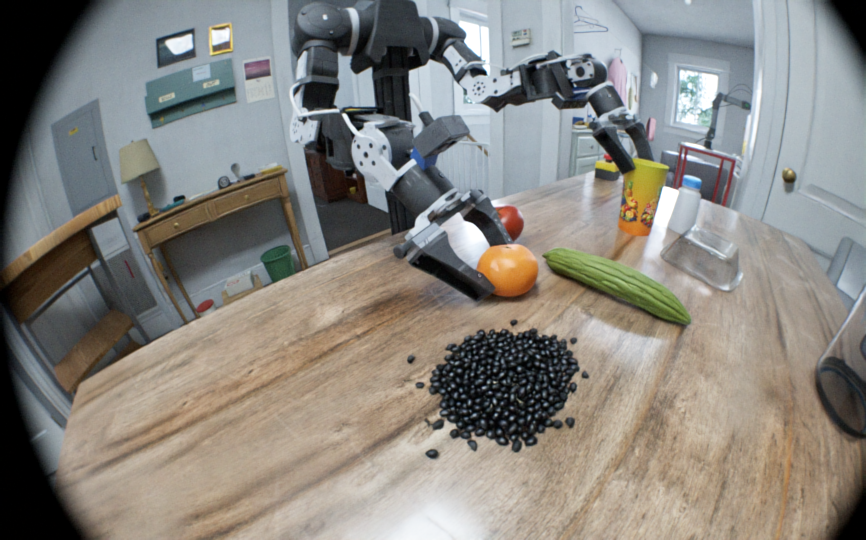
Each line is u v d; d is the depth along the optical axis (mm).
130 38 509
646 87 3111
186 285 1371
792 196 608
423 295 311
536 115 1439
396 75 496
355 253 409
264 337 252
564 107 445
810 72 334
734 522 78
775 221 705
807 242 598
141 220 881
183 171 1144
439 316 279
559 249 328
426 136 245
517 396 185
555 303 288
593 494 126
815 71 313
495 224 338
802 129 472
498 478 143
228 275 1587
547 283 321
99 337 580
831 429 84
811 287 258
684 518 96
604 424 166
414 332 261
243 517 104
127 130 767
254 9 982
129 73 621
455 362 214
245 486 123
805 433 98
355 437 168
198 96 987
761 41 457
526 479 141
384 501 131
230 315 283
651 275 324
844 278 316
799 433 102
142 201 995
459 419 179
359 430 173
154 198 1053
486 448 162
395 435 171
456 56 506
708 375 182
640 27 2469
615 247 395
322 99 399
